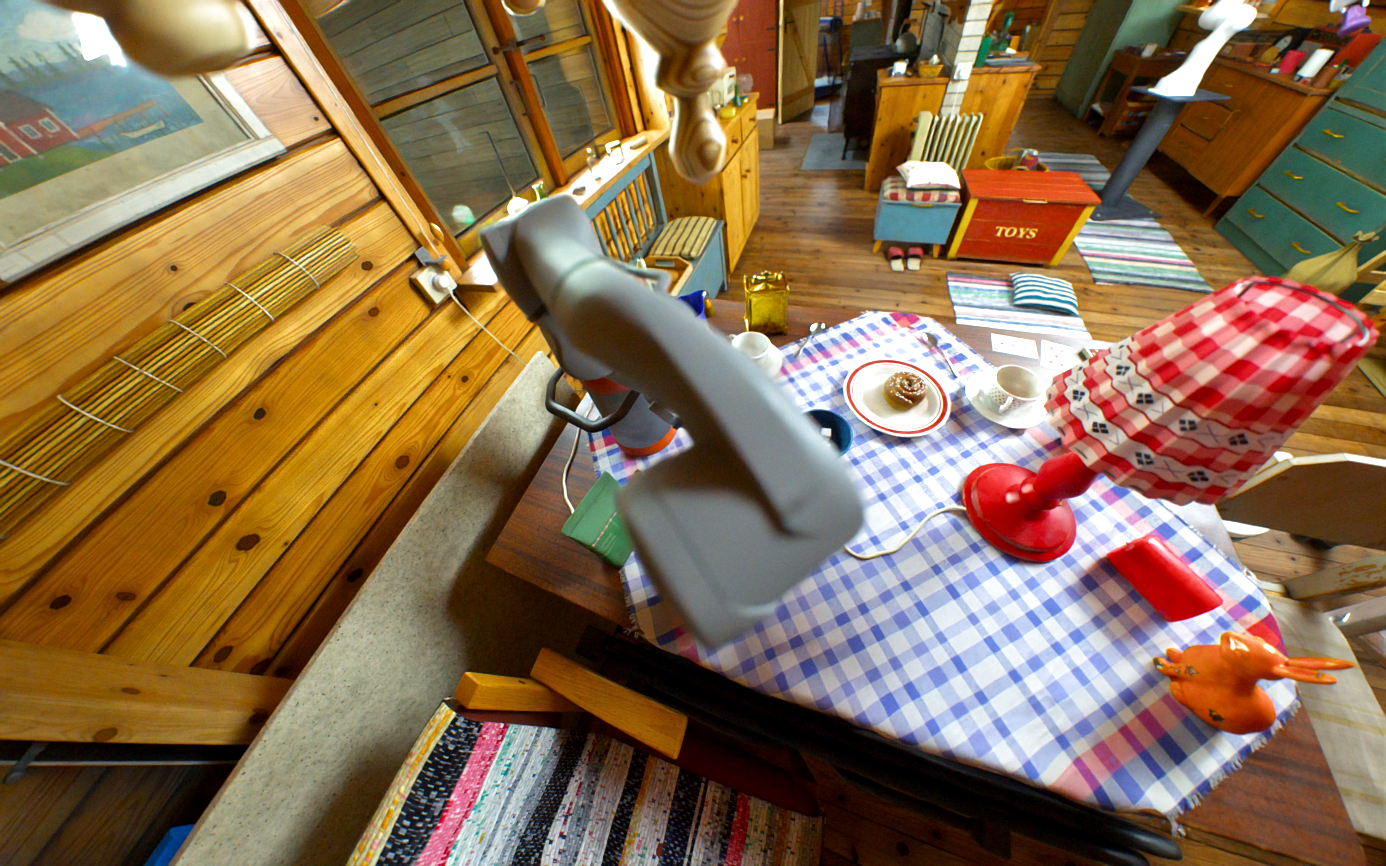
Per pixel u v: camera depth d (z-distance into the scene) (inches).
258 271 21.38
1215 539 16.94
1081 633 15.93
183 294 19.69
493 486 28.84
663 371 4.47
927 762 18.07
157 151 17.30
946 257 82.53
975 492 20.53
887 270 82.80
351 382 30.07
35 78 13.09
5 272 13.39
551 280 6.25
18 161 13.24
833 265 87.37
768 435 4.21
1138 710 13.73
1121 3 104.67
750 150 85.25
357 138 26.33
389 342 32.60
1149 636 15.20
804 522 4.06
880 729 15.33
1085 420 12.48
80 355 16.31
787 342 32.31
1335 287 46.45
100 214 15.74
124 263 17.22
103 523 17.92
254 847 15.59
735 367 4.42
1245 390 8.65
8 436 13.72
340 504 30.64
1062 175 69.24
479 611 27.99
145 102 16.43
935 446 23.68
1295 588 22.92
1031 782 13.12
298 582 28.10
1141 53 101.81
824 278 84.56
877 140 98.79
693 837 20.24
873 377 27.91
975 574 18.57
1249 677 11.19
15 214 13.49
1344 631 23.74
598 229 57.19
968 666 16.17
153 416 19.32
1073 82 130.10
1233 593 15.34
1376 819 15.16
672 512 4.14
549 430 33.97
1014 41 102.42
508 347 46.80
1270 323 7.97
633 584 21.60
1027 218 68.55
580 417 20.42
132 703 15.61
